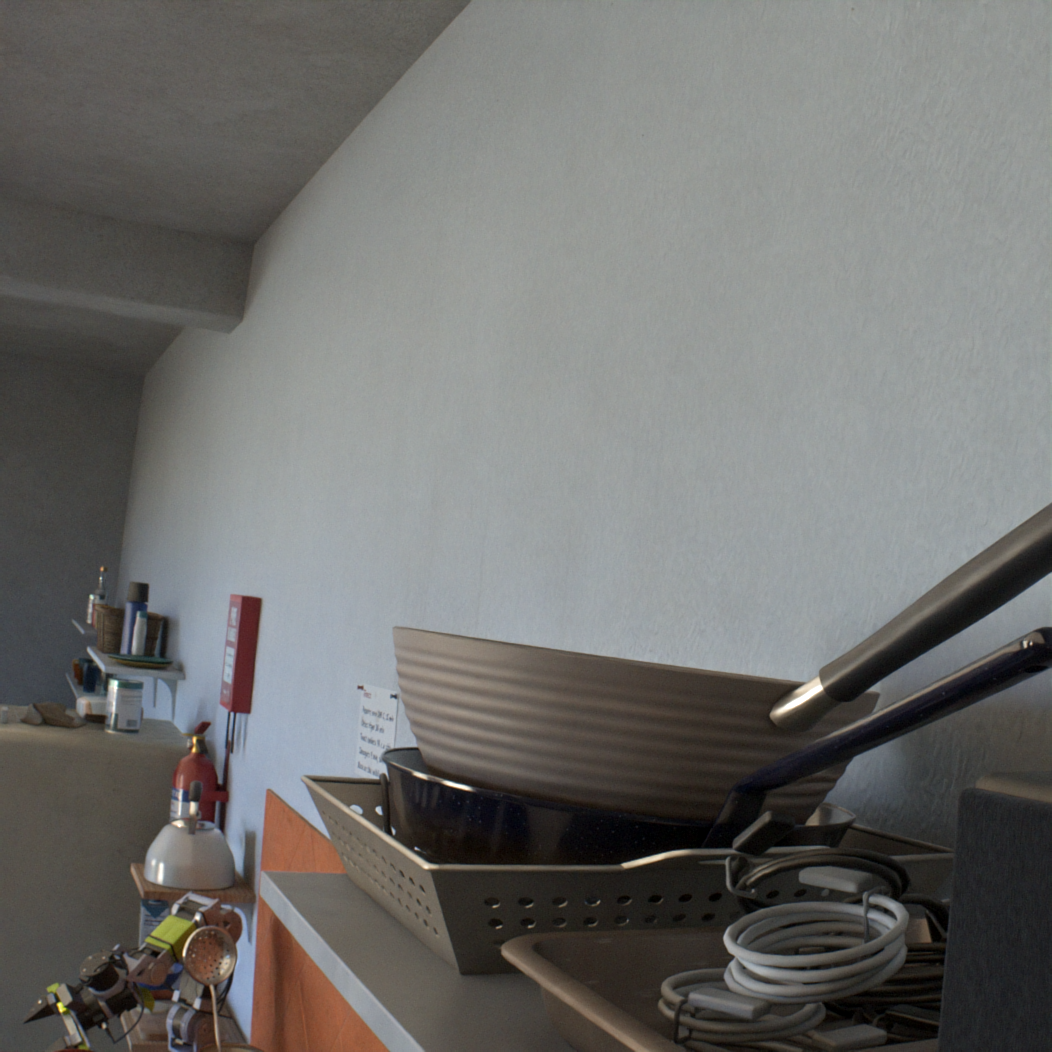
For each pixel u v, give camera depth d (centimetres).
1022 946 37.5
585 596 139.7
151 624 434.8
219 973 230.8
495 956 62.9
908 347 97.8
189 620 394.8
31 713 320.1
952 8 99.7
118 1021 297.4
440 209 213.1
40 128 294.7
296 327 306.1
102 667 383.6
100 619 437.5
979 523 87.6
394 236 236.9
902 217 101.2
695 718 67.5
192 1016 223.8
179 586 426.2
